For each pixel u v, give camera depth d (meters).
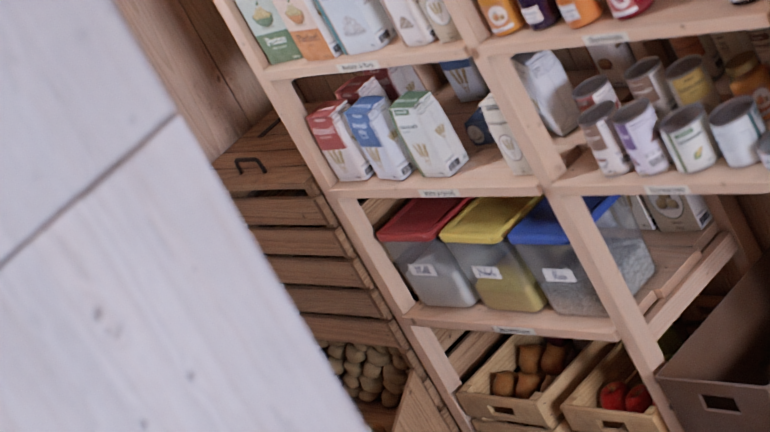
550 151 3.415
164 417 1.879
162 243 1.877
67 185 1.807
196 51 4.461
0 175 1.759
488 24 3.318
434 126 3.663
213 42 4.490
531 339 4.319
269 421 1.962
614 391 3.897
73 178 1.811
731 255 3.736
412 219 4.009
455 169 3.700
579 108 3.408
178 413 1.890
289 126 3.954
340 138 3.877
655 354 3.591
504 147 3.494
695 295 3.671
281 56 3.837
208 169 1.912
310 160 3.983
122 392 1.848
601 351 4.087
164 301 1.879
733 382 3.678
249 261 1.945
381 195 3.850
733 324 3.676
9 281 1.766
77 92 1.813
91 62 1.822
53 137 1.796
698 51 3.414
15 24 1.767
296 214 4.147
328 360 4.594
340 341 4.392
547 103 3.545
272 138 4.395
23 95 1.774
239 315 1.938
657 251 3.770
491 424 4.161
